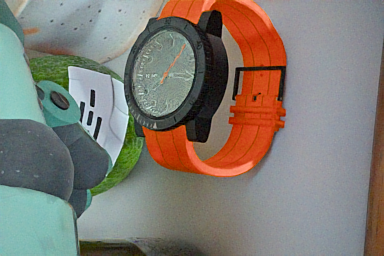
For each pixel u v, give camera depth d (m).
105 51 0.324
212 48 0.202
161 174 0.296
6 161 0.083
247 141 0.250
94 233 0.326
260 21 0.238
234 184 0.264
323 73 0.240
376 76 0.225
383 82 0.191
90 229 0.328
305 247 0.236
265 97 0.249
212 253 0.267
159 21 0.216
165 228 0.289
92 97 0.261
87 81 0.264
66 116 0.130
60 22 0.290
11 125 0.086
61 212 0.084
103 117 0.261
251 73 0.259
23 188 0.081
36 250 0.077
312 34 0.246
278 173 0.249
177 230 0.284
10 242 0.076
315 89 0.242
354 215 0.224
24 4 0.261
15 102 0.089
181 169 0.225
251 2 0.229
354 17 0.234
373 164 0.190
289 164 0.245
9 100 0.089
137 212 0.304
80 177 0.129
